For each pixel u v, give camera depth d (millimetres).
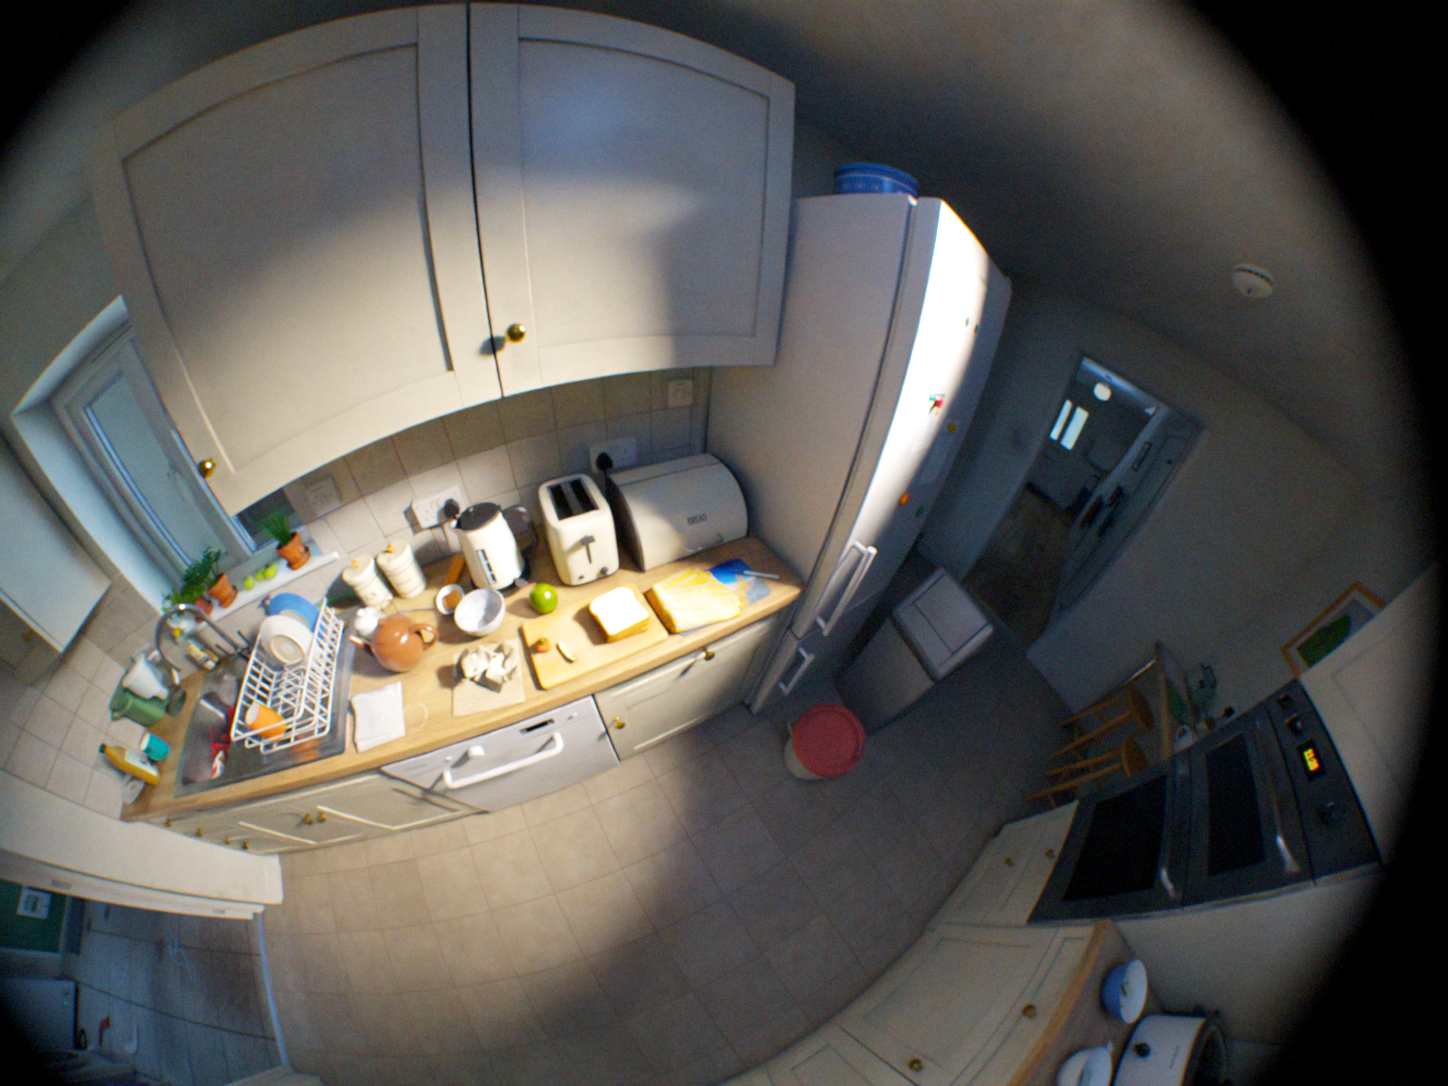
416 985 523
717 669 1053
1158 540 578
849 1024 396
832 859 1016
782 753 1391
